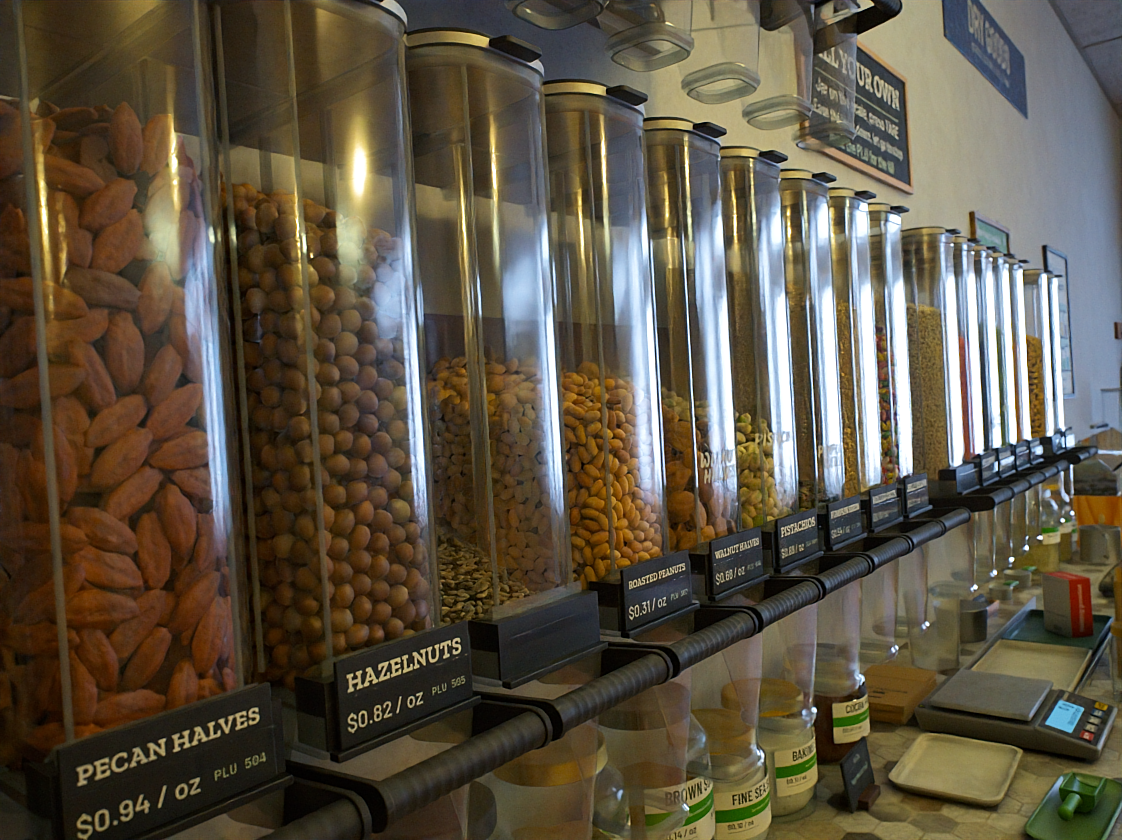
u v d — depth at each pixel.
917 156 2.224
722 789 1.067
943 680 1.592
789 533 0.821
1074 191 4.109
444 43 0.524
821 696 1.342
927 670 1.683
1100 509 2.964
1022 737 1.357
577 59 1.118
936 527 1.026
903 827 1.152
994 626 2.071
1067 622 1.922
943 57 2.453
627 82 1.205
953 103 2.514
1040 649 1.824
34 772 0.335
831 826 1.168
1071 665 1.732
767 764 1.119
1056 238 3.693
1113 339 4.940
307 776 0.420
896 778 1.278
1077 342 3.992
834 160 1.785
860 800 1.208
